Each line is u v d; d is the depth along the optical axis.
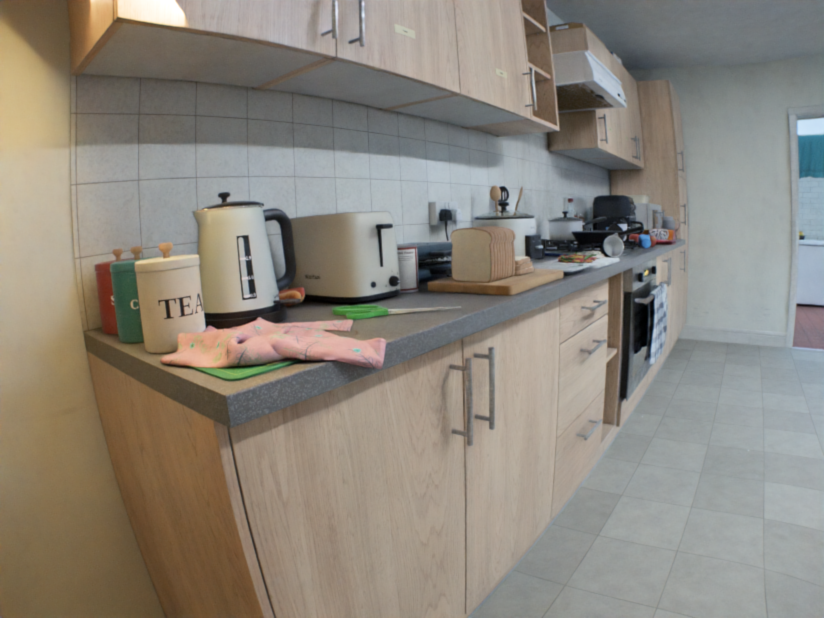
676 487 1.753
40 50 0.722
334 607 0.688
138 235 0.951
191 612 0.812
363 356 0.633
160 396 0.615
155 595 0.978
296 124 1.276
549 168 2.664
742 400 2.513
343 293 1.026
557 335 1.323
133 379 0.681
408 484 0.824
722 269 3.727
